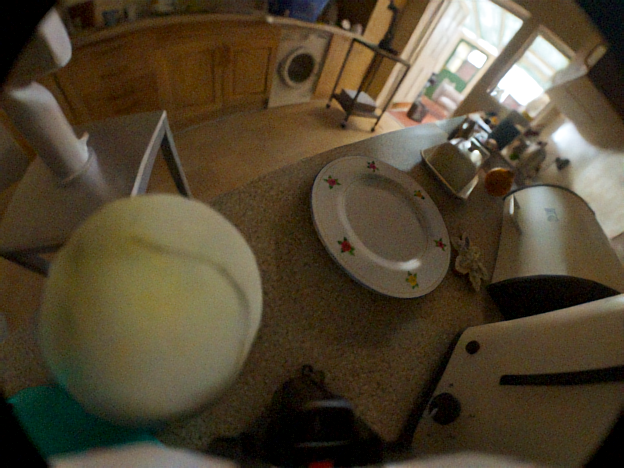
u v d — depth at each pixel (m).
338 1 1.380
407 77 2.128
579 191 0.400
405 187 0.234
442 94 3.053
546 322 0.084
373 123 2.281
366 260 0.166
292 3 0.959
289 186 0.197
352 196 0.206
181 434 0.079
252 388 0.110
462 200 0.302
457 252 0.222
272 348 0.127
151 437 0.068
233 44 0.980
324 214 0.174
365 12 1.325
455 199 0.294
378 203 0.213
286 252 0.164
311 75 1.681
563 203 0.222
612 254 0.113
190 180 1.169
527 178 0.785
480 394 0.089
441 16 1.299
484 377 0.097
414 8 1.286
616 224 0.202
